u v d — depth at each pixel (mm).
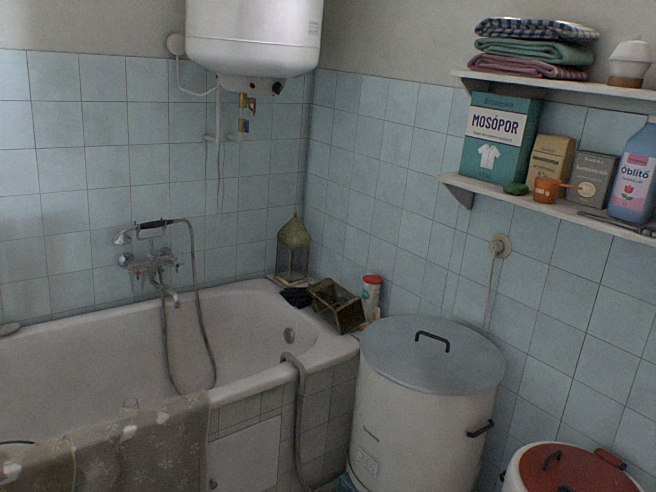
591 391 1544
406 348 1650
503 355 1763
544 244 1591
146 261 2052
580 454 1472
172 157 2058
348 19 2108
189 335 2266
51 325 1936
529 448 1491
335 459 2110
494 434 1840
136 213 2042
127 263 2025
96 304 2062
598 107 1419
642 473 1465
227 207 2277
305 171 2467
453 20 1730
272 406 1798
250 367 2378
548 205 1386
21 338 1866
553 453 1414
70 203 1885
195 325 2268
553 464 1425
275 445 1863
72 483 1410
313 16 1716
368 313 2155
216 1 1610
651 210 1282
